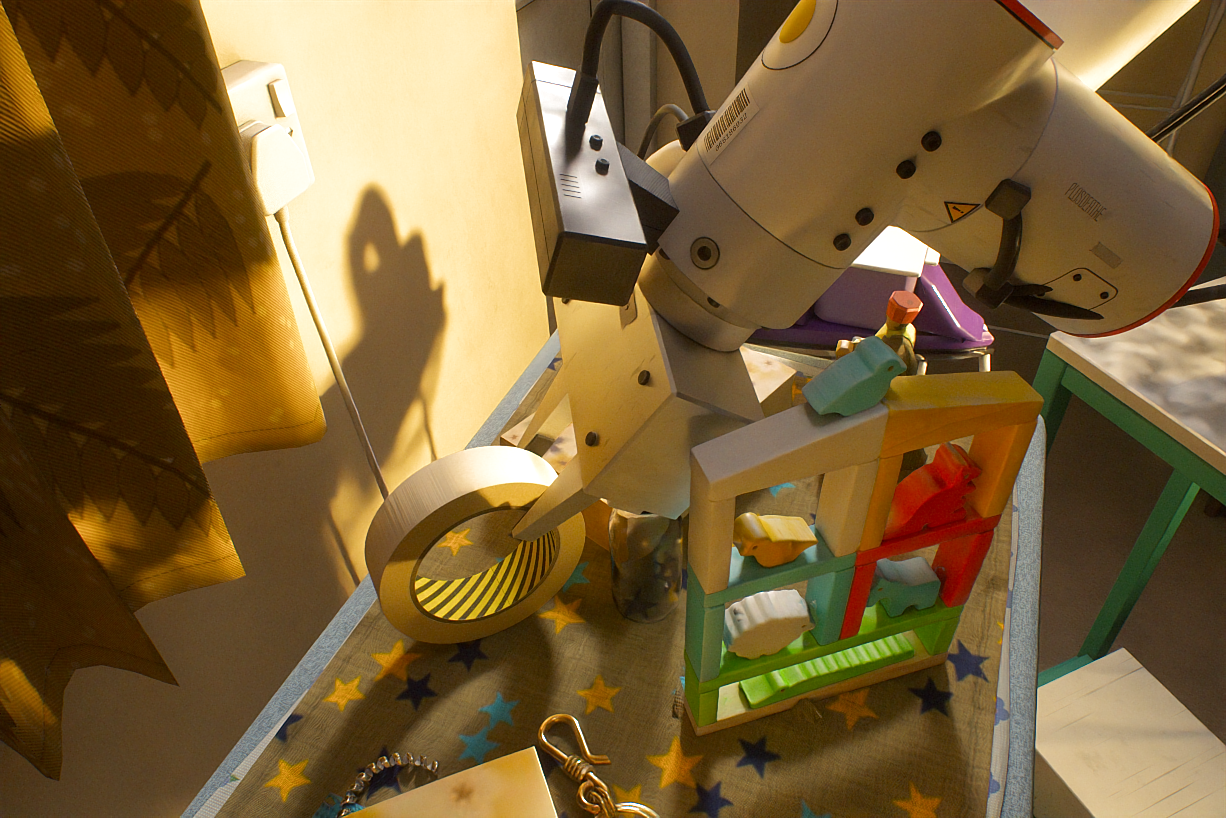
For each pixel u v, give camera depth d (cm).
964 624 47.4
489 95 89.0
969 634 46.9
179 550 48.5
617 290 28.6
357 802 41.1
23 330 38.6
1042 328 215.8
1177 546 161.5
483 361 100.4
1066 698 104.3
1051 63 30.3
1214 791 95.1
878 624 41.6
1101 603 152.5
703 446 32.4
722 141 31.5
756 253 31.6
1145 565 106.6
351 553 83.4
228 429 58.0
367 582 51.7
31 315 38.4
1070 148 30.1
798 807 40.2
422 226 82.7
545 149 30.4
